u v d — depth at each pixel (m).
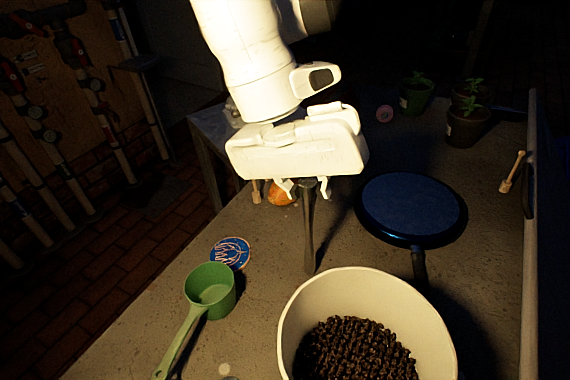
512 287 0.565
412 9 4.978
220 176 2.147
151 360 0.510
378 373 0.449
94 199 2.039
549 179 0.792
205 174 1.443
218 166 2.234
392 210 0.680
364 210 0.689
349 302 0.467
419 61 3.223
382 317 0.463
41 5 1.514
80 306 1.485
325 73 0.380
